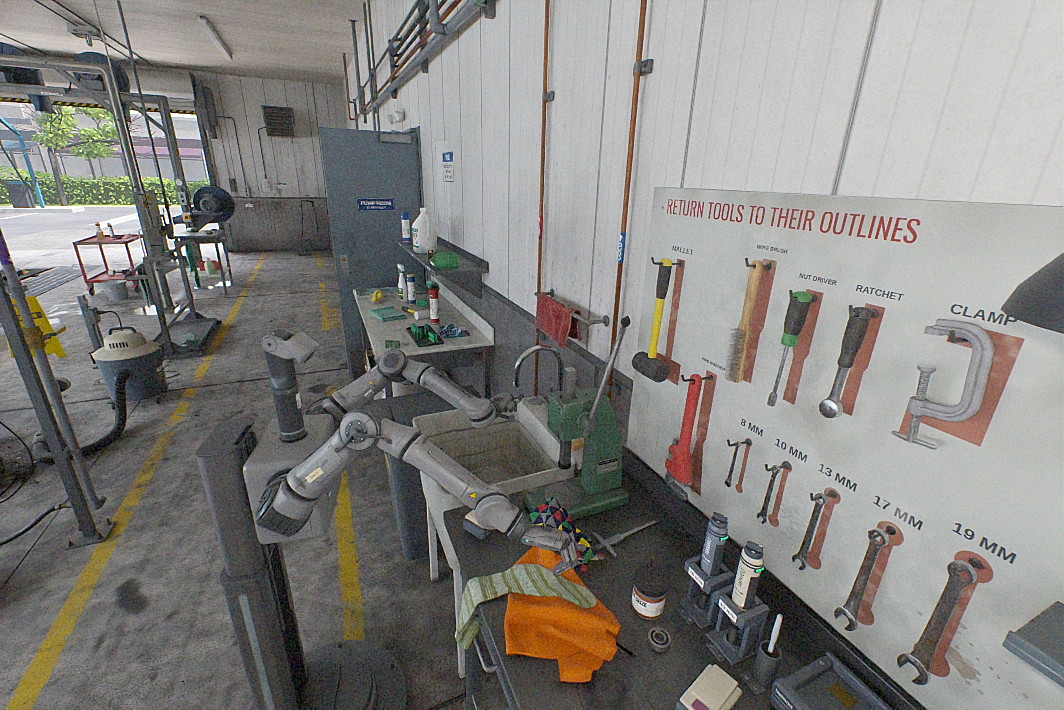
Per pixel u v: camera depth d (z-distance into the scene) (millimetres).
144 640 1892
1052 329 341
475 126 2589
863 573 807
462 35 2605
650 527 1309
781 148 931
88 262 9026
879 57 756
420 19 3171
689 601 1075
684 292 1185
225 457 1144
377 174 3878
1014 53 613
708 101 1084
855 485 842
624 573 1153
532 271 2117
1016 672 662
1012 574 653
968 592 704
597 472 1350
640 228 1369
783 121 920
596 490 1376
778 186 947
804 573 961
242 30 6537
